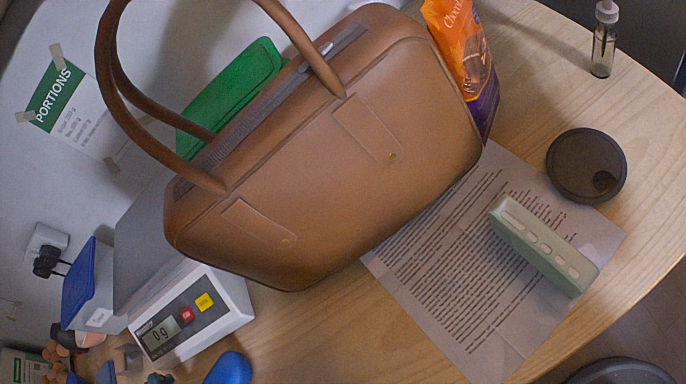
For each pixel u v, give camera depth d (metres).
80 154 0.472
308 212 0.259
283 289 0.362
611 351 0.779
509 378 0.248
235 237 0.253
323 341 0.354
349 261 0.345
